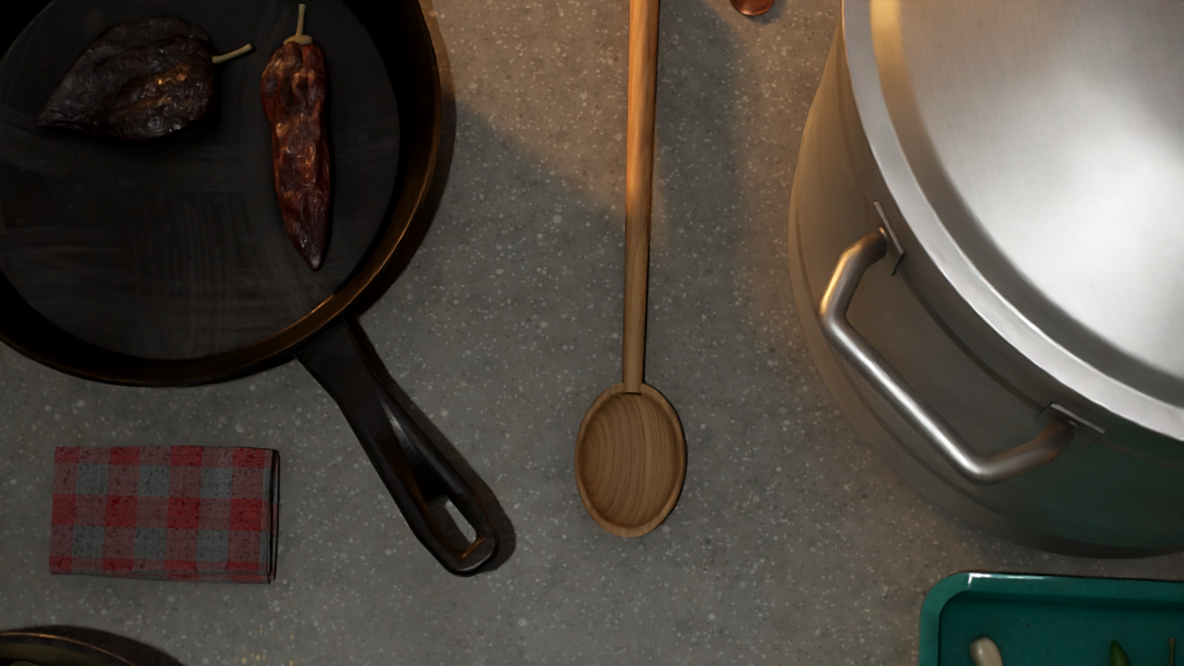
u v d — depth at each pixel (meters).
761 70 1.010
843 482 0.959
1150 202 0.656
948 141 0.678
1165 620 0.936
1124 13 0.664
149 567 0.931
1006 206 0.670
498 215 0.993
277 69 0.976
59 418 0.969
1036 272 0.668
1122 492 0.783
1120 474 0.756
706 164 0.998
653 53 0.999
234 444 0.965
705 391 0.970
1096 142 0.661
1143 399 0.667
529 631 0.943
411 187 0.953
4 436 0.967
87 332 0.964
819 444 0.964
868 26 0.700
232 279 0.970
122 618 0.945
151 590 0.948
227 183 0.982
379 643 0.942
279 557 0.952
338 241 0.975
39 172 0.985
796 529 0.954
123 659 0.851
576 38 1.015
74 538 0.934
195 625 0.944
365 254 0.973
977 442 0.814
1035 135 0.668
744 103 1.006
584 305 0.981
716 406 0.969
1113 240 0.660
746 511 0.956
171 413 0.969
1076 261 0.664
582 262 0.987
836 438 0.964
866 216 0.756
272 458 0.949
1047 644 0.934
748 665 0.938
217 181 0.983
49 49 1.001
